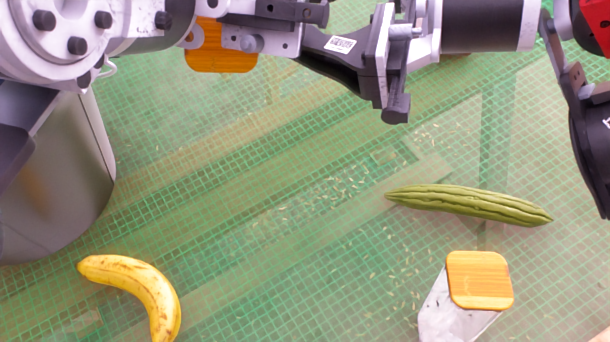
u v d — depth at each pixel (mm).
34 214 546
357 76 312
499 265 428
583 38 286
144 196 678
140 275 578
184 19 236
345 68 317
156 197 694
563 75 299
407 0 317
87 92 558
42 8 141
